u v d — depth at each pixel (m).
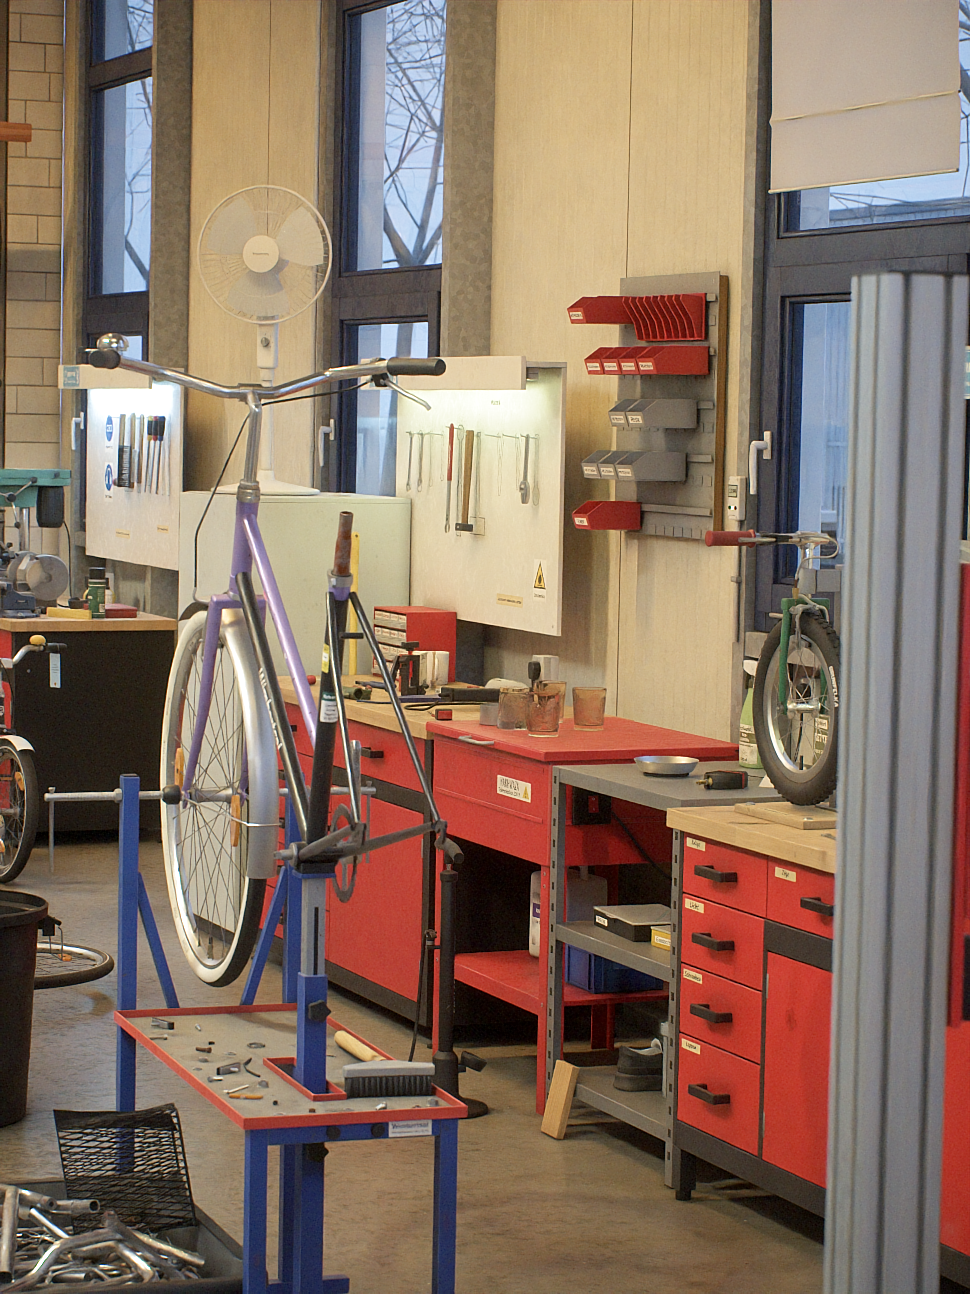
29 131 13.653
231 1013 5.849
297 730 9.287
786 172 7.784
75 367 12.961
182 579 10.269
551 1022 7.519
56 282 14.192
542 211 9.438
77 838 12.373
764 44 7.905
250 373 11.866
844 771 2.919
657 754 7.666
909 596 2.854
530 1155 7.236
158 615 12.587
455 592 9.648
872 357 2.856
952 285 2.846
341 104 10.646
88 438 13.247
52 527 13.244
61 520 13.258
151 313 12.517
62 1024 8.656
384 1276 6.200
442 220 9.845
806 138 7.687
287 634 5.343
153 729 12.238
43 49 14.092
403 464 10.025
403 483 10.026
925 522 2.854
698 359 8.360
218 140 12.180
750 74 7.939
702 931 6.722
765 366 7.900
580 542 9.217
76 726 12.118
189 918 5.996
